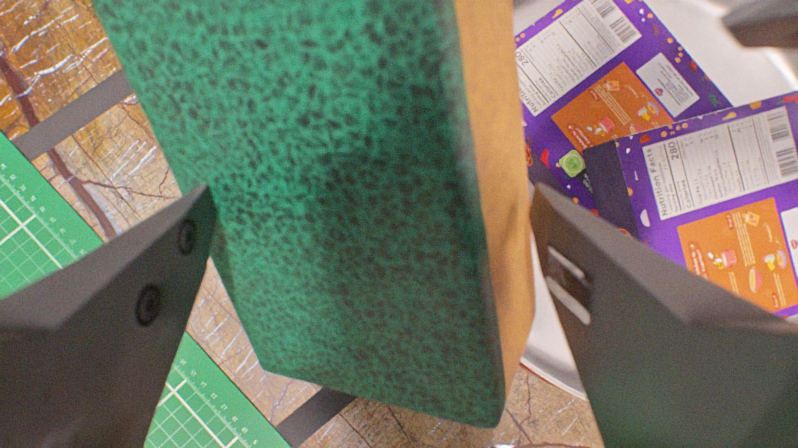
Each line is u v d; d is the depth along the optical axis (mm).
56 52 363
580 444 344
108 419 88
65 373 76
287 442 332
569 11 346
